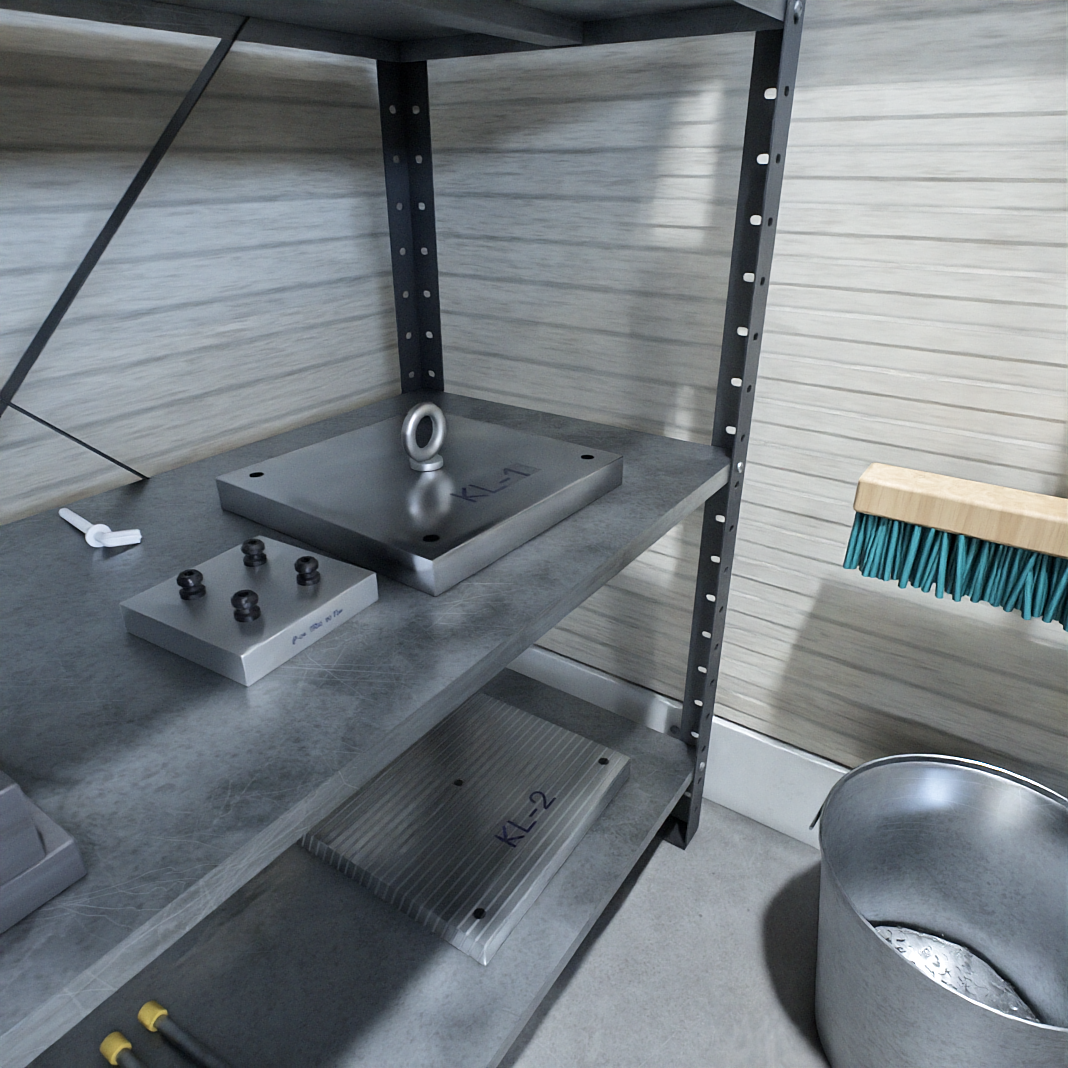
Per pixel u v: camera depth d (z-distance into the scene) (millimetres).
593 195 876
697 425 907
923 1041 630
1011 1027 571
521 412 934
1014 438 724
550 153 886
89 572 573
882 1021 660
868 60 682
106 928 307
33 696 440
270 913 775
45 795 372
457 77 919
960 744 864
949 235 694
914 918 872
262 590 505
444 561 536
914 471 726
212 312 846
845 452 819
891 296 740
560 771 913
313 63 873
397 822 843
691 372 886
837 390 801
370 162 974
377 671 462
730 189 788
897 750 912
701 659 938
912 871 853
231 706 432
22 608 527
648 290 880
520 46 783
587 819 858
